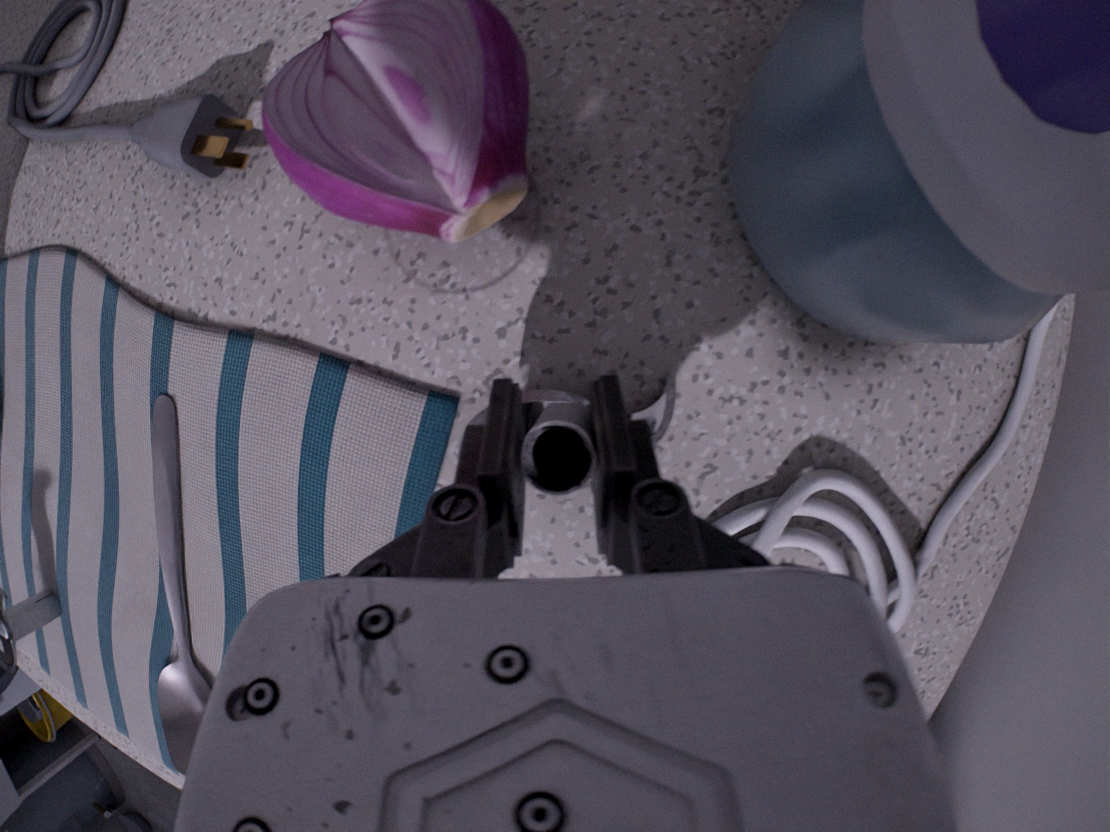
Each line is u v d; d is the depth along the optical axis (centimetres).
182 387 16.5
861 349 14.9
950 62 5.5
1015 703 14.0
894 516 15.6
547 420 11.8
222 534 17.2
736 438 15.6
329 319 15.9
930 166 6.8
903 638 16.1
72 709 20.4
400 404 15.9
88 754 130.4
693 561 8.6
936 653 16.2
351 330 15.9
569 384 15.7
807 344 15.1
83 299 16.3
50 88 15.2
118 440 17.1
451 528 9.5
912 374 14.9
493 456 10.8
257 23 14.5
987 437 14.9
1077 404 15.2
